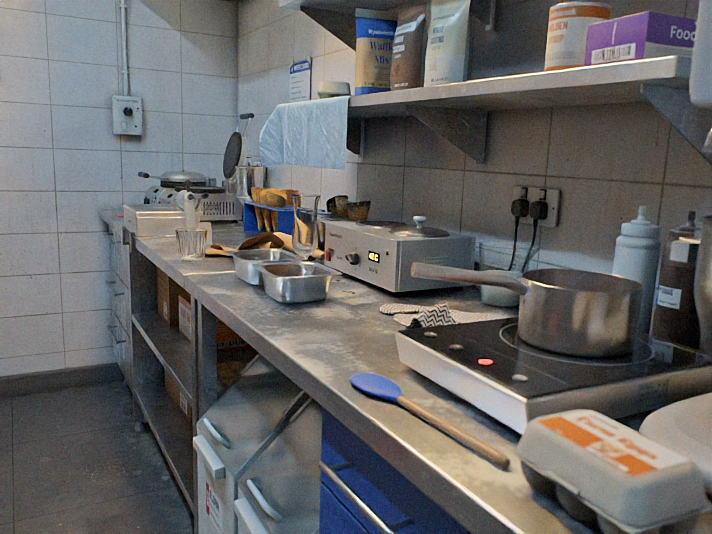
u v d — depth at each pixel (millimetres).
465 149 1571
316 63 2437
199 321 1603
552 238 1422
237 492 1366
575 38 1048
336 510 959
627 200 1243
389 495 814
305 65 2513
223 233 2391
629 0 1212
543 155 1431
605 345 837
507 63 1515
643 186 1210
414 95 1363
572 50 1053
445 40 1405
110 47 2957
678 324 1023
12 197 2872
